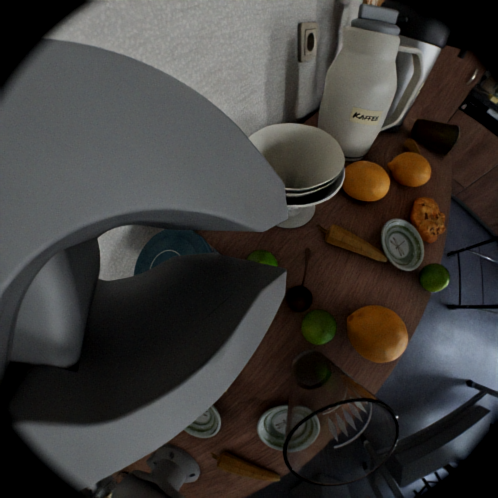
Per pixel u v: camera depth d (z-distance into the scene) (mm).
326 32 170
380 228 234
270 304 50
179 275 65
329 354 194
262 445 158
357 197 231
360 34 83
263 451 153
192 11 62
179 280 61
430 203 191
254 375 203
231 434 172
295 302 226
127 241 203
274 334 219
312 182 205
